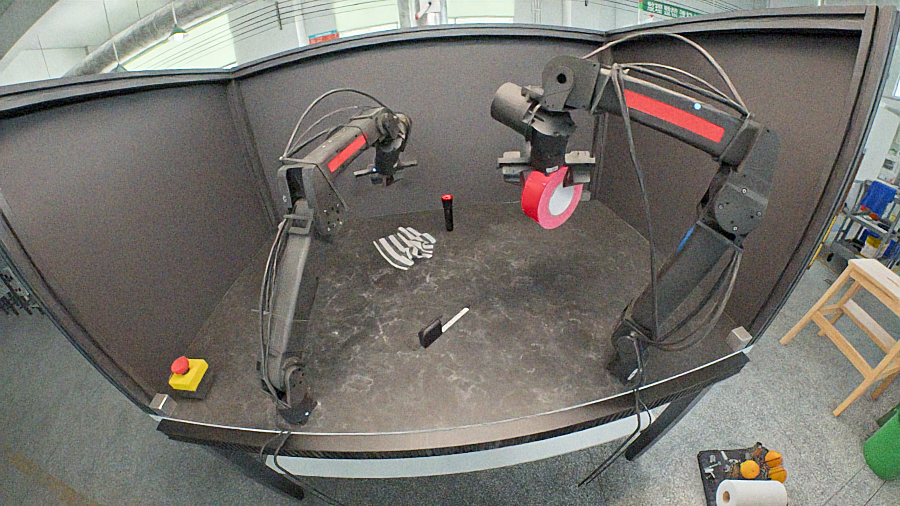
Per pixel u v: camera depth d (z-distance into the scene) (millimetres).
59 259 266
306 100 854
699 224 267
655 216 780
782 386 888
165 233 536
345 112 897
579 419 408
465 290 710
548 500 794
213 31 3719
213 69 635
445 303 676
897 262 1269
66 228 281
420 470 749
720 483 655
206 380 473
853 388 700
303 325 423
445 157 1023
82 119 292
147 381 423
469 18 4250
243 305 709
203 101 651
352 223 1092
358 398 474
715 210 239
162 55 3709
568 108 323
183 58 3862
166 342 501
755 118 384
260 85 798
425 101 906
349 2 3875
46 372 1108
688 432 879
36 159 214
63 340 1428
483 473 910
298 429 417
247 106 828
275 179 994
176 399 442
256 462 651
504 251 844
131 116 410
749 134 193
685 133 239
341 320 648
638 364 375
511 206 1109
